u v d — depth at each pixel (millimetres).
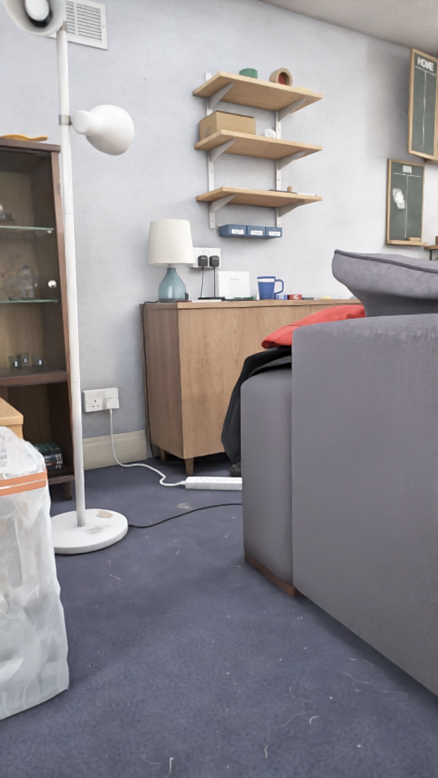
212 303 2091
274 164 2620
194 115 2375
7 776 814
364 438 989
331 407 1063
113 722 914
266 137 2301
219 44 2391
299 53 2611
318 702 948
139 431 2432
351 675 1014
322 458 1104
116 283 2292
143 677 1023
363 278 1063
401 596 946
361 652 1080
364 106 2860
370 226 2993
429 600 889
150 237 2203
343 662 1051
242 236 2532
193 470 2276
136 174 2275
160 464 2372
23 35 1989
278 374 1343
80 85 2114
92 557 1514
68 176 1395
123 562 1480
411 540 911
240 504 1876
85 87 2125
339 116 2784
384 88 2915
